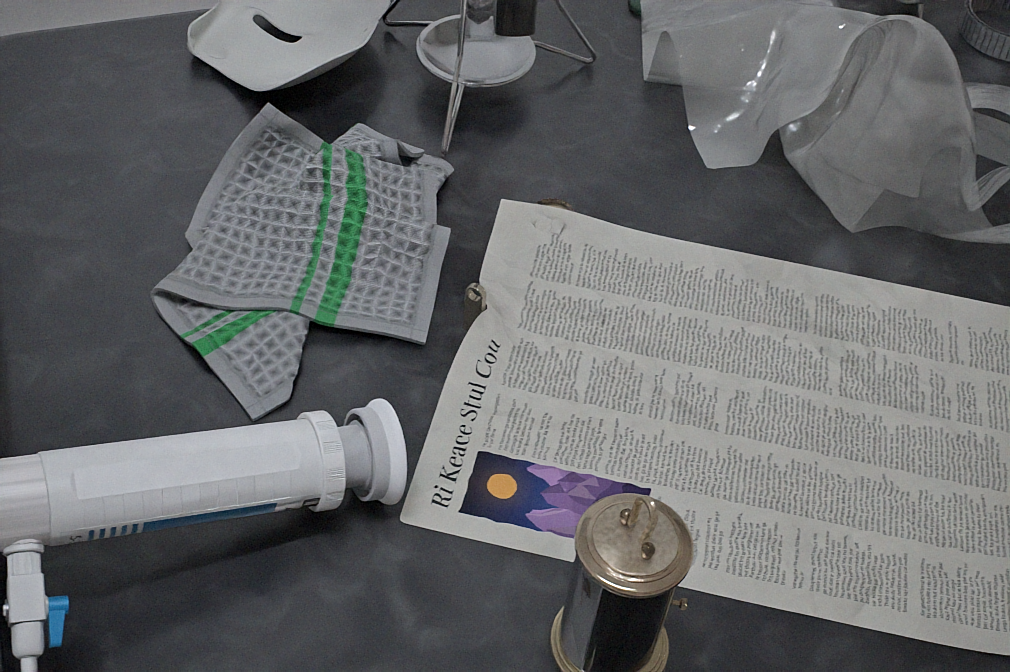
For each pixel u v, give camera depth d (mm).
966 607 669
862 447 735
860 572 679
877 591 672
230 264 781
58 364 740
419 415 727
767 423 741
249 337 746
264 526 672
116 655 620
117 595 642
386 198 804
